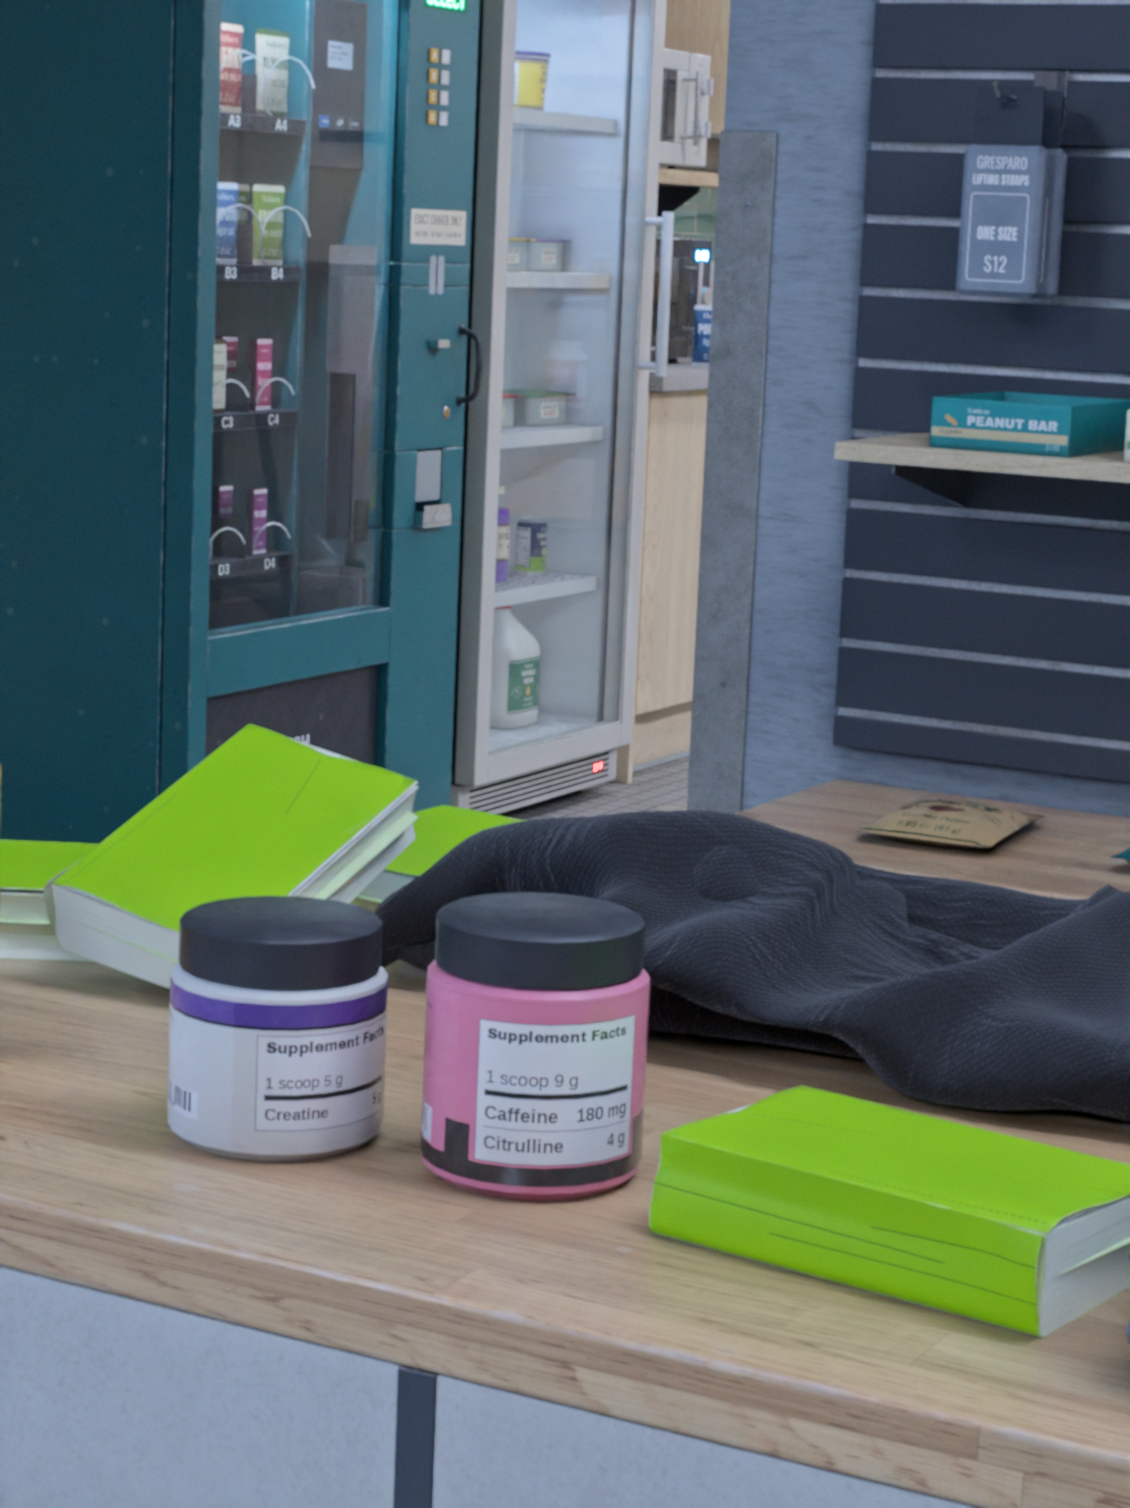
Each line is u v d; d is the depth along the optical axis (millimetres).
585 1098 1277
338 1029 1317
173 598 4945
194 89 4799
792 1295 1183
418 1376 1174
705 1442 1118
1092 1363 1125
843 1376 1101
